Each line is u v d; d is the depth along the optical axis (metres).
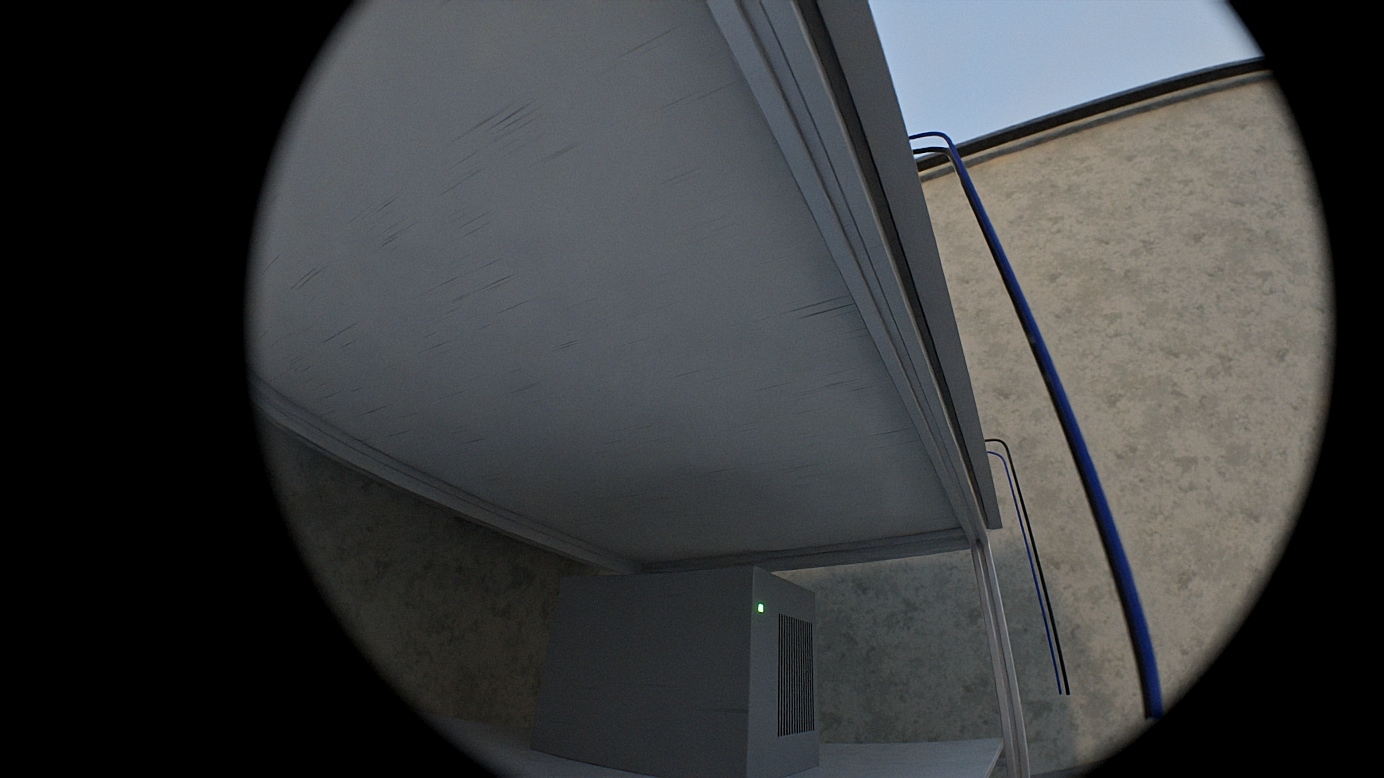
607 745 0.599
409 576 0.974
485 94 0.331
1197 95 2.888
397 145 0.359
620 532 1.188
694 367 0.608
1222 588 1.427
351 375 0.633
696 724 0.580
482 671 1.047
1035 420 2.133
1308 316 1.796
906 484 0.922
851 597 1.996
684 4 0.291
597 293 0.501
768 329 0.549
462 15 0.286
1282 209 2.146
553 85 0.329
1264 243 2.102
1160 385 1.972
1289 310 1.863
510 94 0.333
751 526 1.130
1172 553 1.586
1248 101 2.658
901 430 0.744
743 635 0.635
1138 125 2.955
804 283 0.490
